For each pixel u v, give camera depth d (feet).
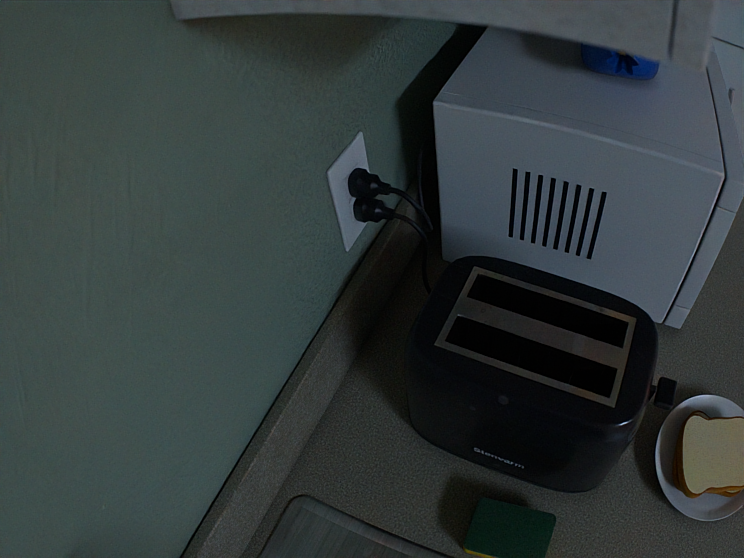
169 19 0.951
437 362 1.535
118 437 1.136
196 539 1.509
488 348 1.691
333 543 1.762
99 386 1.050
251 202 1.441
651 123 1.659
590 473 1.547
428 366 1.548
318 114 1.626
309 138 1.621
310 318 1.959
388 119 2.115
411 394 1.764
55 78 0.743
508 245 2.256
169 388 1.297
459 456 1.909
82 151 0.864
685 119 1.665
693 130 1.616
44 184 0.798
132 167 1.003
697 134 1.599
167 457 1.339
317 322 2.021
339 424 2.107
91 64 0.811
